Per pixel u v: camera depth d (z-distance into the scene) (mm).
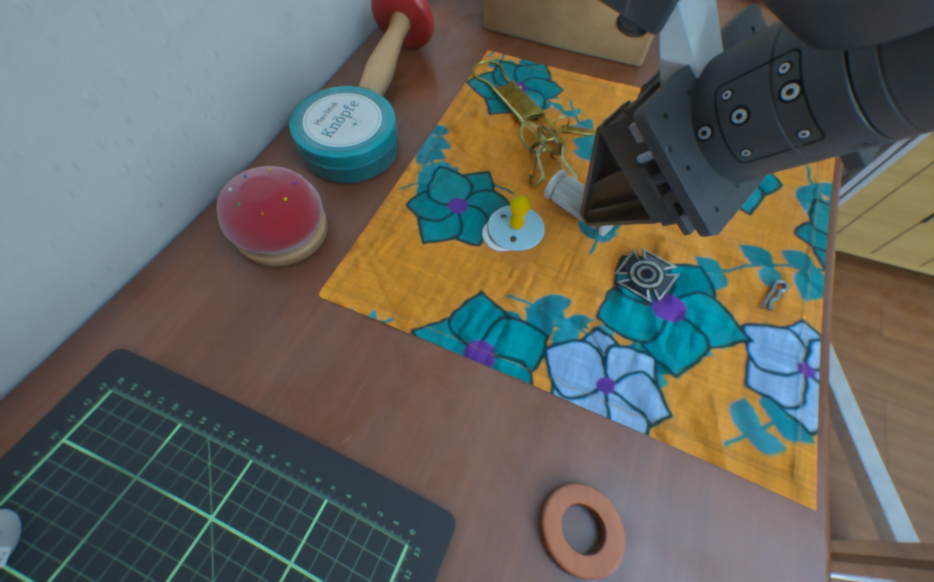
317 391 275
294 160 376
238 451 255
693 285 312
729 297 307
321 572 226
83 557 232
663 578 228
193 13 297
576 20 427
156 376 277
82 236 283
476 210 348
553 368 280
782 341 291
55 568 230
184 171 328
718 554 233
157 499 244
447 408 269
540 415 267
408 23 422
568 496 236
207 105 327
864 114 167
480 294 308
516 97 407
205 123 330
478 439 260
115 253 305
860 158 190
